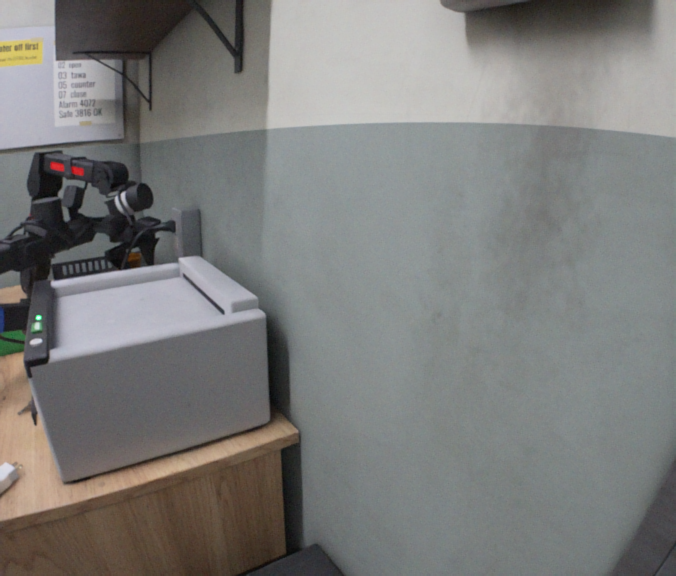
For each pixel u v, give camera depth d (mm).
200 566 666
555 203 277
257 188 670
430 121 358
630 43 204
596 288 261
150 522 584
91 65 1278
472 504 388
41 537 485
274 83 572
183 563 642
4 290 1278
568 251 275
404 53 365
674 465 215
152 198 957
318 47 472
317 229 542
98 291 771
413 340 427
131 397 543
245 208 723
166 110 1090
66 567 518
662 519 221
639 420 244
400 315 438
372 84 409
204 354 589
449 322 383
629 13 198
